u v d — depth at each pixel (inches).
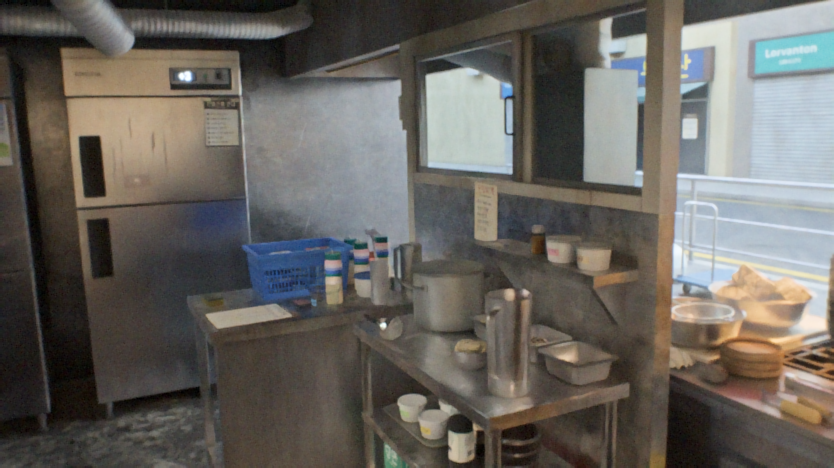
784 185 244.55
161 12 133.36
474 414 62.94
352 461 100.42
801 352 82.39
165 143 135.22
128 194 133.41
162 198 136.39
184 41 166.21
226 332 88.55
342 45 137.34
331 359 96.66
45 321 143.69
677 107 63.16
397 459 90.93
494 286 92.36
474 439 79.40
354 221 193.01
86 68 127.22
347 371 98.05
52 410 146.03
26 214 128.02
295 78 178.42
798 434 61.34
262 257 101.76
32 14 121.26
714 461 71.17
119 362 136.89
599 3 68.47
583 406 65.60
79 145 128.23
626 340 69.58
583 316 75.58
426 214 109.41
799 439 61.13
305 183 185.04
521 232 84.81
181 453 125.03
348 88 186.83
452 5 95.51
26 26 121.29
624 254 68.36
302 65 163.75
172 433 133.62
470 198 96.06
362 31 126.91
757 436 65.81
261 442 93.61
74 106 126.99
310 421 96.50
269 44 175.58
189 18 135.71
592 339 74.52
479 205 93.92
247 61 173.68
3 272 126.65
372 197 194.49
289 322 92.26
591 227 72.95
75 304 163.19
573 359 73.09
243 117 175.17
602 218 71.21
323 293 107.70
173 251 138.75
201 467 119.56
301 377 94.97
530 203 82.86
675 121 63.29
